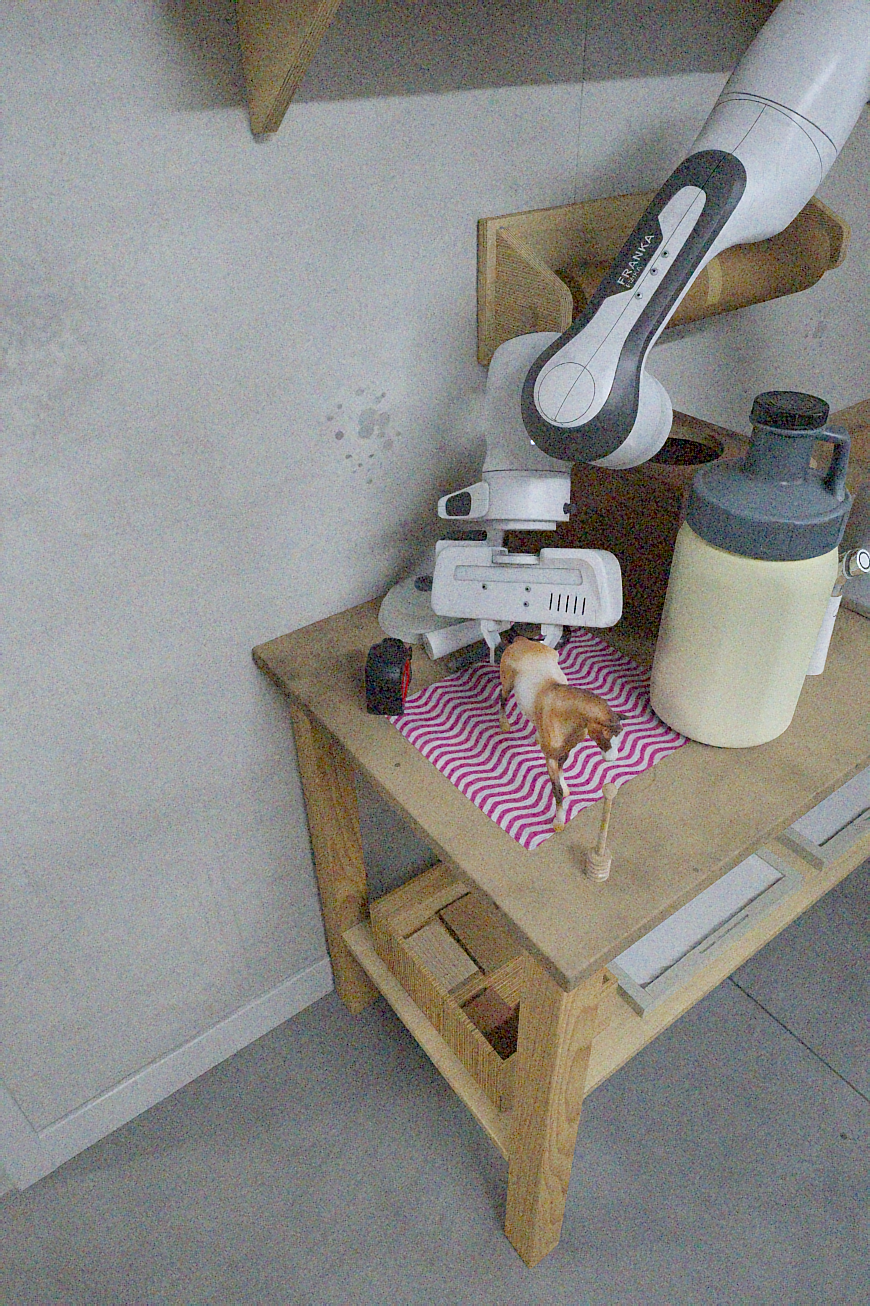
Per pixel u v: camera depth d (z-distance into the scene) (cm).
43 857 99.5
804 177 67.6
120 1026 121.5
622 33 93.4
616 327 67.3
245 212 78.5
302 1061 138.3
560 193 98.6
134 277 75.5
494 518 81.9
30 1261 116.6
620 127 99.2
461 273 95.7
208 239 77.7
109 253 73.4
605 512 100.5
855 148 126.5
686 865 74.4
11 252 69.1
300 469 95.3
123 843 105.7
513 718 90.6
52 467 79.0
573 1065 85.2
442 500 86.0
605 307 67.8
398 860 143.5
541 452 80.1
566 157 96.7
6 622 83.4
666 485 91.2
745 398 140.0
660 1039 139.7
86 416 78.7
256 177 77.7
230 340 83.4
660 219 66.4
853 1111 129.8
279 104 71.2
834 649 99.1
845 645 99.7
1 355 72.2
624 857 75.3
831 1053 137.1
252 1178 124.4
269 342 86.0
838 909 159.1
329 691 95.3
